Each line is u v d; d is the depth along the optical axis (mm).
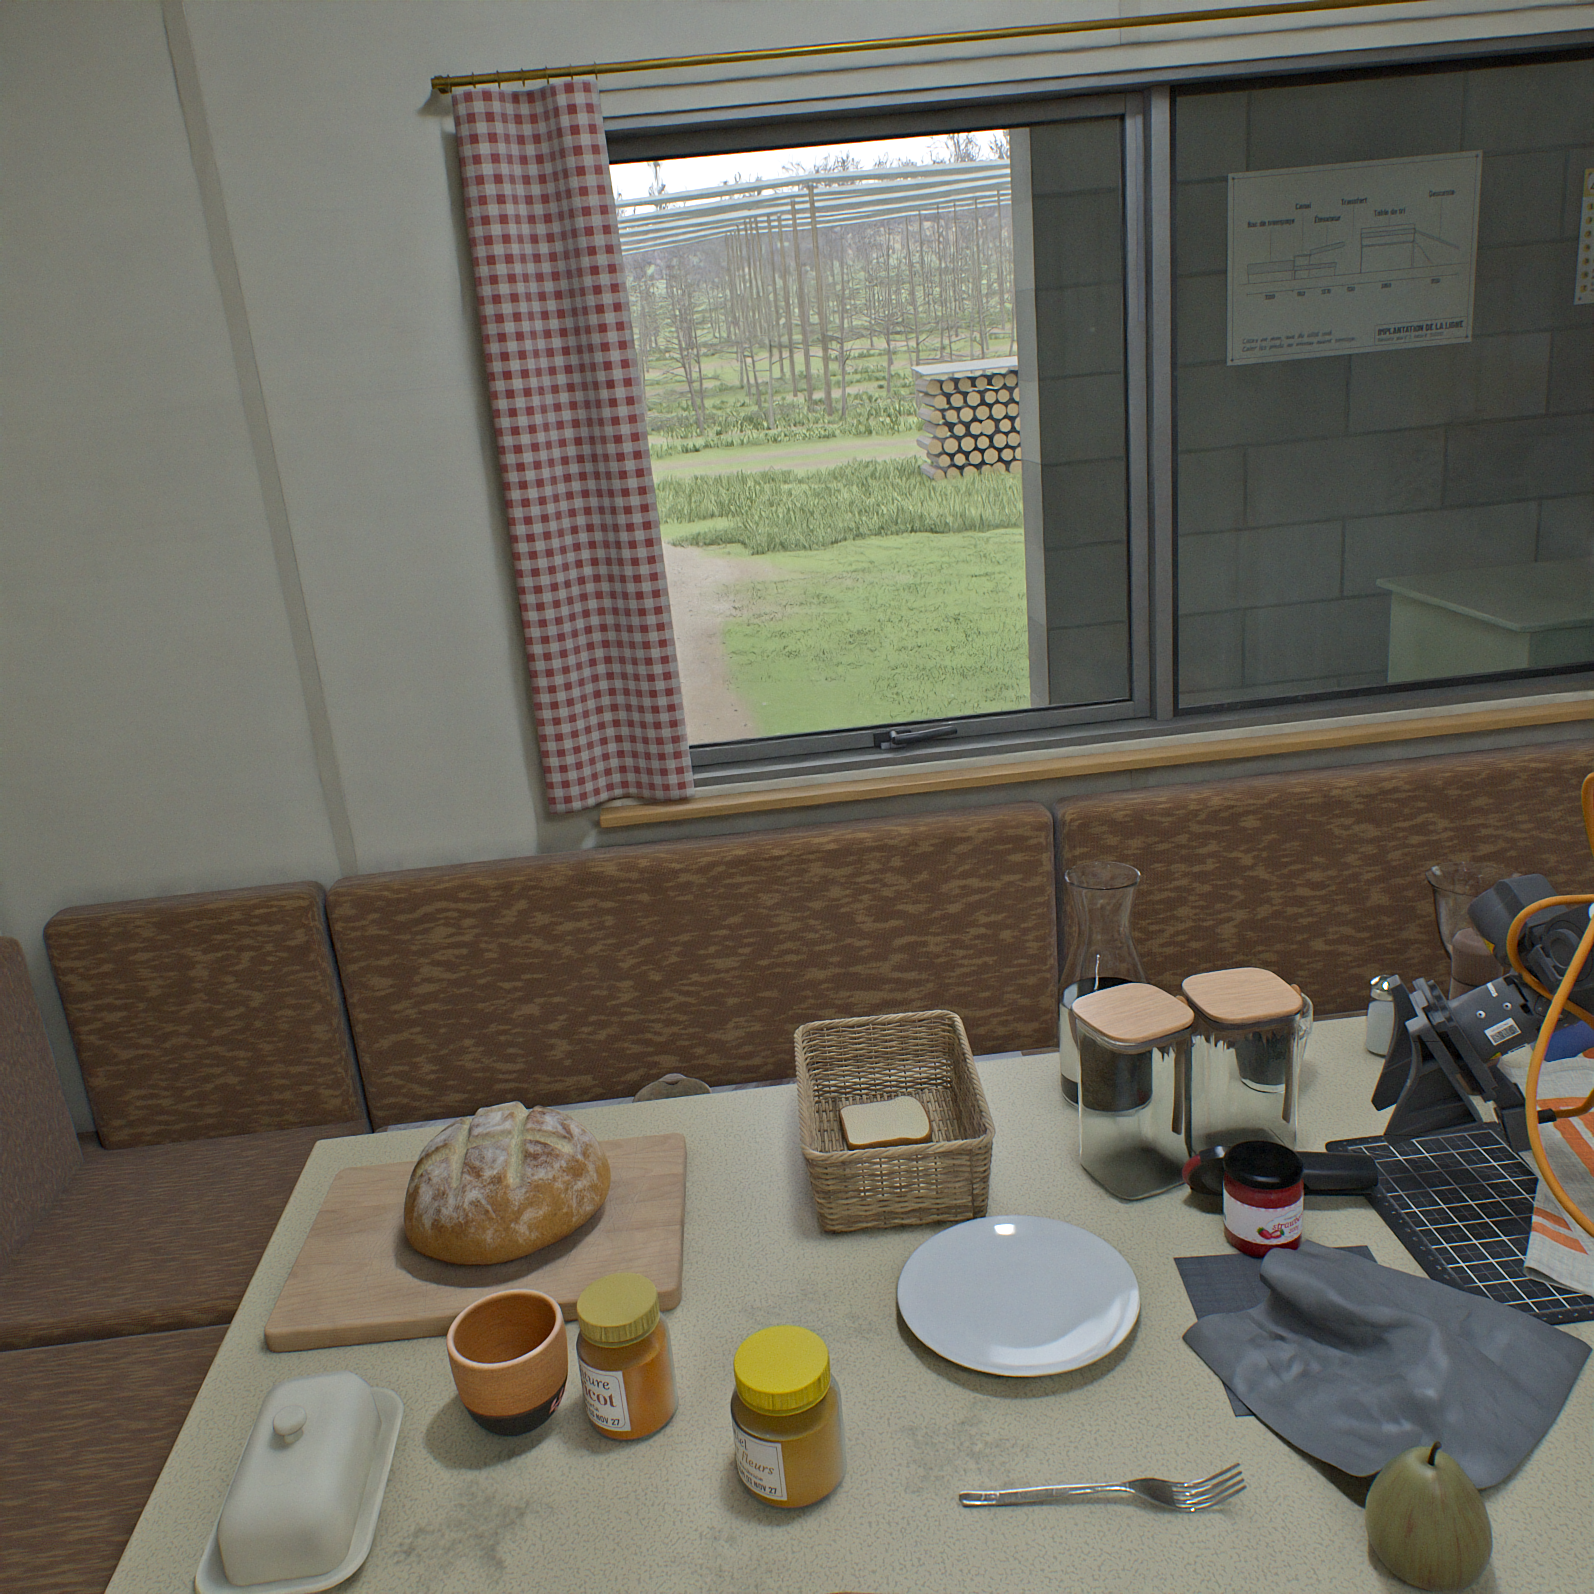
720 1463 1007
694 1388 1083
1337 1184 1211
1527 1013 1114
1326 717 2093
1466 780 2050
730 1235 1266
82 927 1968
